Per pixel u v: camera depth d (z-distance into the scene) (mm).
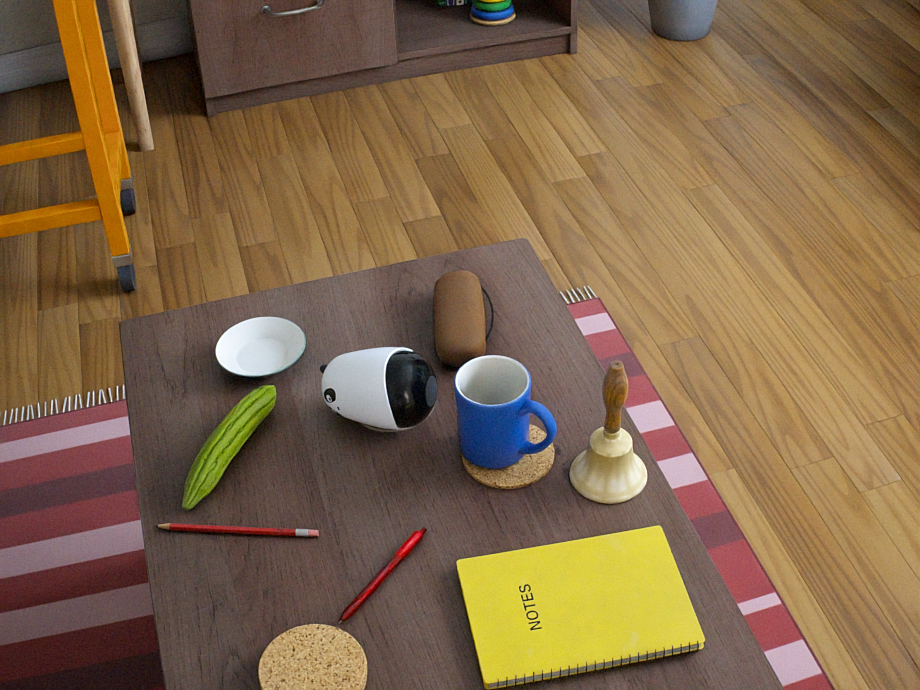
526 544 1190
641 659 1074
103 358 2103
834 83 2808
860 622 1608
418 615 1126
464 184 2493
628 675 1064
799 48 2955
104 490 1845
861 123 2658
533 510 1224
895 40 2998
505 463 1256
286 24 2648
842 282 2203
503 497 1239
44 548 1753
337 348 1430
